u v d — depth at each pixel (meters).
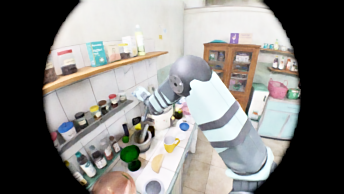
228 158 0.206
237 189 0.208
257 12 1.485
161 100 0.324
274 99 1.462
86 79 0.635
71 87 0.559
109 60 0.649
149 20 1.109
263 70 1.790
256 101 1.662
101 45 0.566
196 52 2.141
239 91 1.661
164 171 0.688
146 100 0.523
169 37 1.574
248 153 0.176
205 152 1.678
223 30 1.807
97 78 0.702
